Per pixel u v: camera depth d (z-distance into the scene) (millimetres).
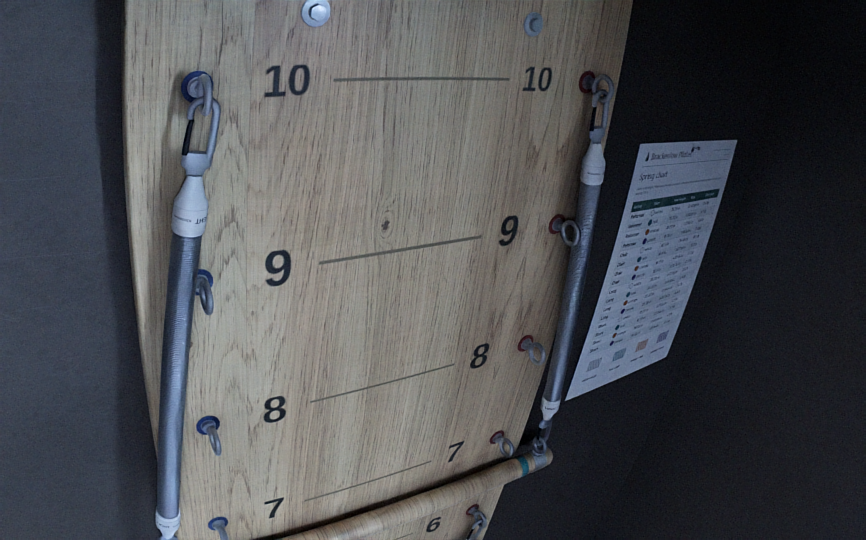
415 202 590
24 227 465
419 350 685
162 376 513
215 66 446
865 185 753
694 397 1125
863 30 705
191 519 647
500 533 1111
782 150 896
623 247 851
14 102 419
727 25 765
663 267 934
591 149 635
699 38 746
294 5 452
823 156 822
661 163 813
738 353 1022
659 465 1215
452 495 803
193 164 443
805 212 869
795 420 902
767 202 939
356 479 744
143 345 523
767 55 851
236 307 550
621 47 626
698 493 1113
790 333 914
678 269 964
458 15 520
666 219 879
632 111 739
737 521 1015
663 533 1200
